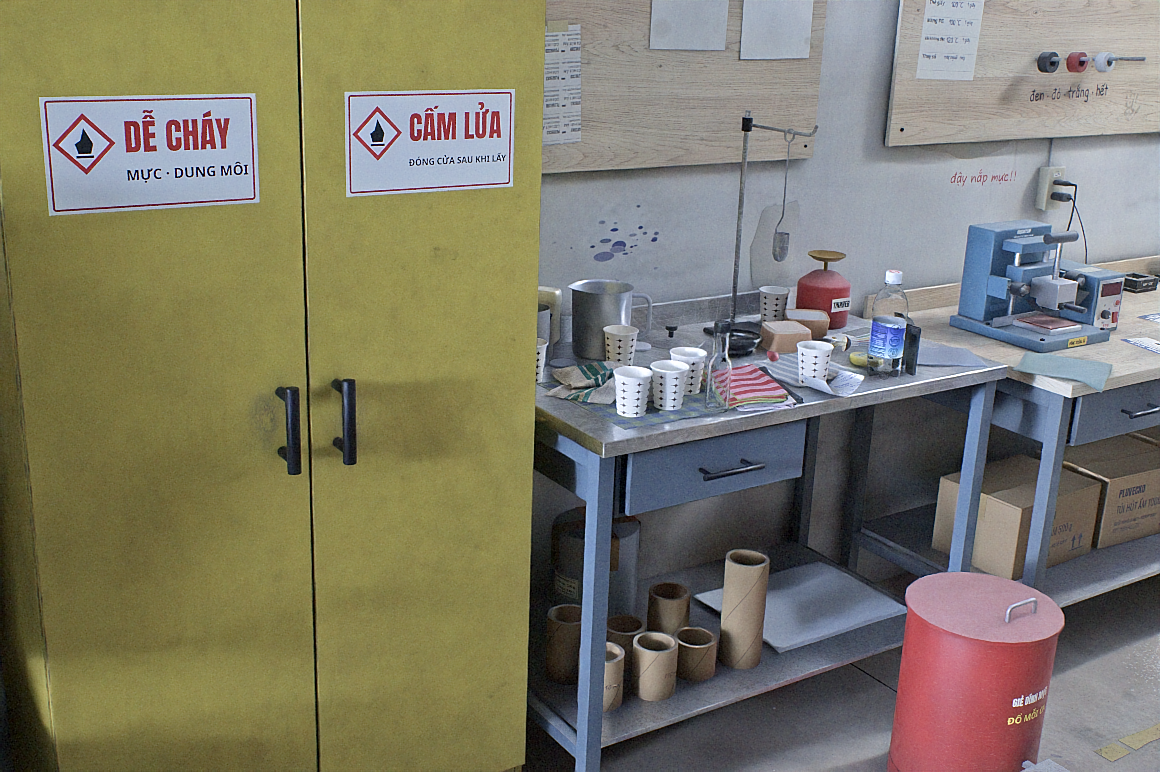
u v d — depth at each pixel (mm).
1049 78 3545
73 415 1911
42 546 1939
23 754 2328
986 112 3445
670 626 2846
